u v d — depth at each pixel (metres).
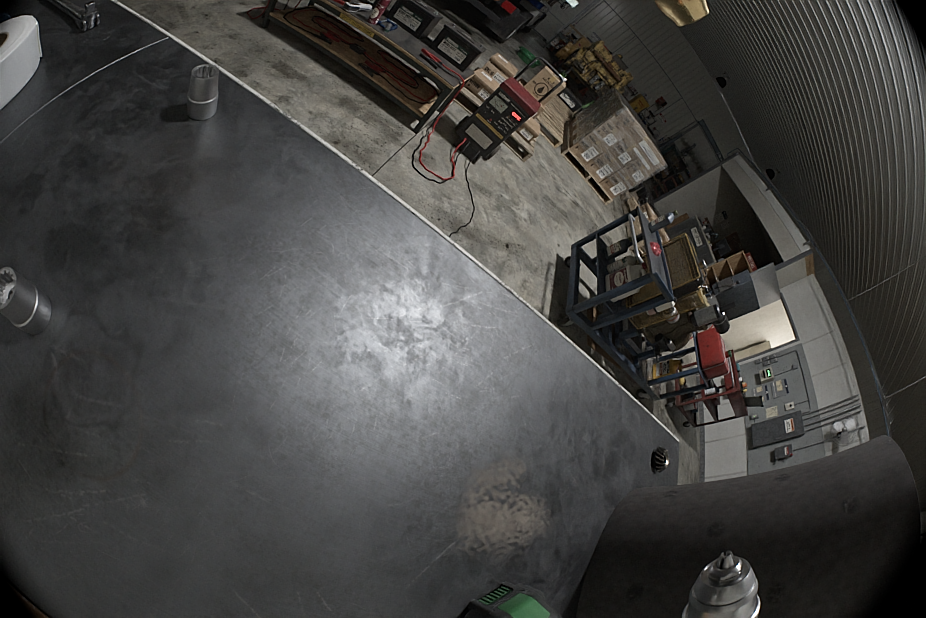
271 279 0.201
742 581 0.057
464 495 0.224
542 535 0.250
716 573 0.070
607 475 0.344
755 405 2.462
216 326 0.166
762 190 4.252
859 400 1.572
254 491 0.142
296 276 0.214
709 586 0.067
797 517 0.122
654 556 0.219
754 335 4.608
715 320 1.631
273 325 0.191
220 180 0.196
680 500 0.273
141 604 0.055
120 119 0.142
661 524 0.253
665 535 0.234
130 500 0.089
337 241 0.245
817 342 2.610
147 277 0.143
